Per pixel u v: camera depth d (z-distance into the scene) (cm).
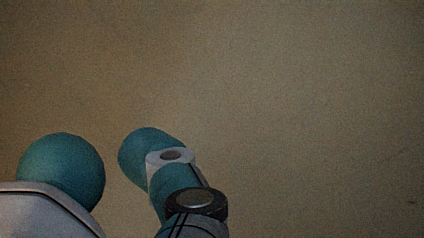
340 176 37.4
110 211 37.0
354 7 30.1
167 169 22.1
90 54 30.0
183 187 20.8
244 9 29.4
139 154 23.8
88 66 30.4
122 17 28.9
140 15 29.0
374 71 32.7
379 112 34.6
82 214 13.5
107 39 29.6
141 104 32.3
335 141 35.6
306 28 30.5
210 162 35.4
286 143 35.2
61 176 15.5
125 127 33.1
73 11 28.4
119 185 35.7
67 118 32.3
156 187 21.8
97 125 32.8
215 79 31.8
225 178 36.4
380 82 33.2
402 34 31.4
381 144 36.2
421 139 36.3
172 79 31.5
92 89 31.3
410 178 38.4
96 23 29.0
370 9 30.2
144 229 38.4
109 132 33.2
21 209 12.6
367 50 31.8
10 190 13.1
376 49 31.8
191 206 19.6
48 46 29.4
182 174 21.7
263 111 33.5
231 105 33.0
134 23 29.2
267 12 29.7
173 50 30.4
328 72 32.4
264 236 40.1
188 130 33.8
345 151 36.2
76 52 29.8
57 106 31.7
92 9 28.5
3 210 12.6
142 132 24.7
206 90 32.2
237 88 32.4
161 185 21.6
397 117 35.0
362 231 41.1
